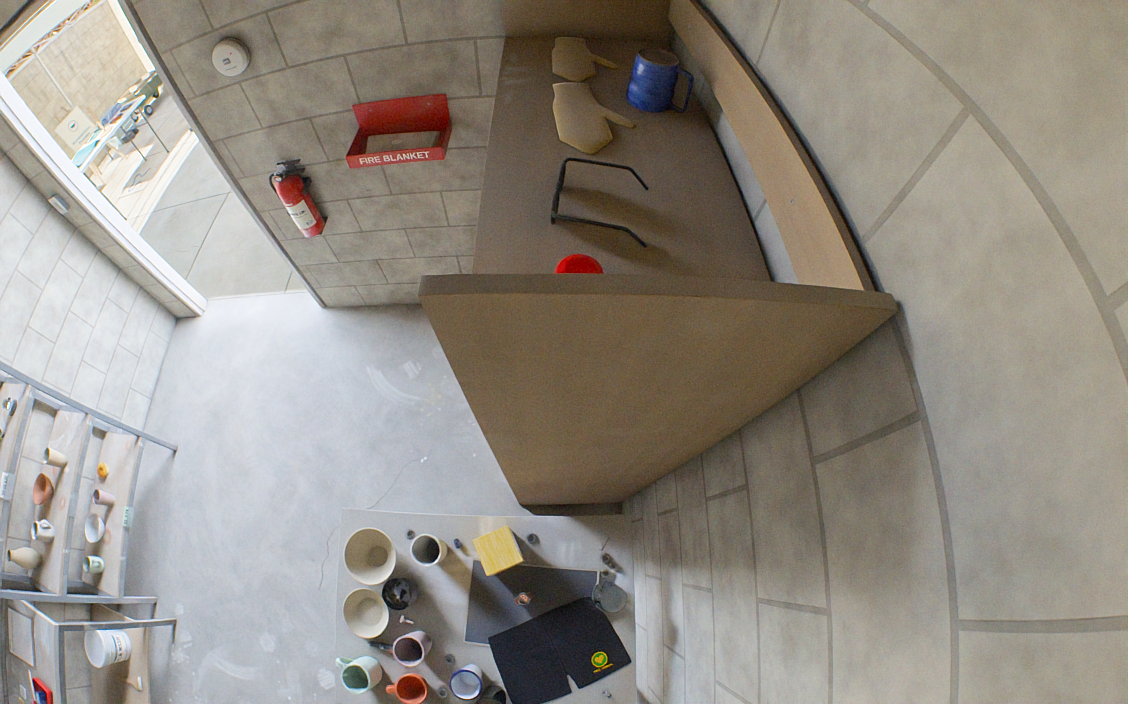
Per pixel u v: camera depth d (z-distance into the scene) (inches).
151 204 106.44
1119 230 3.62
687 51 31.87
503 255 22.63
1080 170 4.41
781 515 21.33
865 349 14.97
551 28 34.61
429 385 79.23
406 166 53.37
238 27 29.85
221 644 55.70
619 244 23.10
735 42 22.87
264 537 65.54
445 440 74.85
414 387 79.00
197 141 121.32
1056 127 4.76
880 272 13.73
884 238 13.25
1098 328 4.64
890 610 11.67
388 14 32.98
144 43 26.69
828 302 12.43
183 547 62.81
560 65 31.79
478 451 74.16
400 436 74.92
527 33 35.11
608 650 37.00
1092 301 4.77
